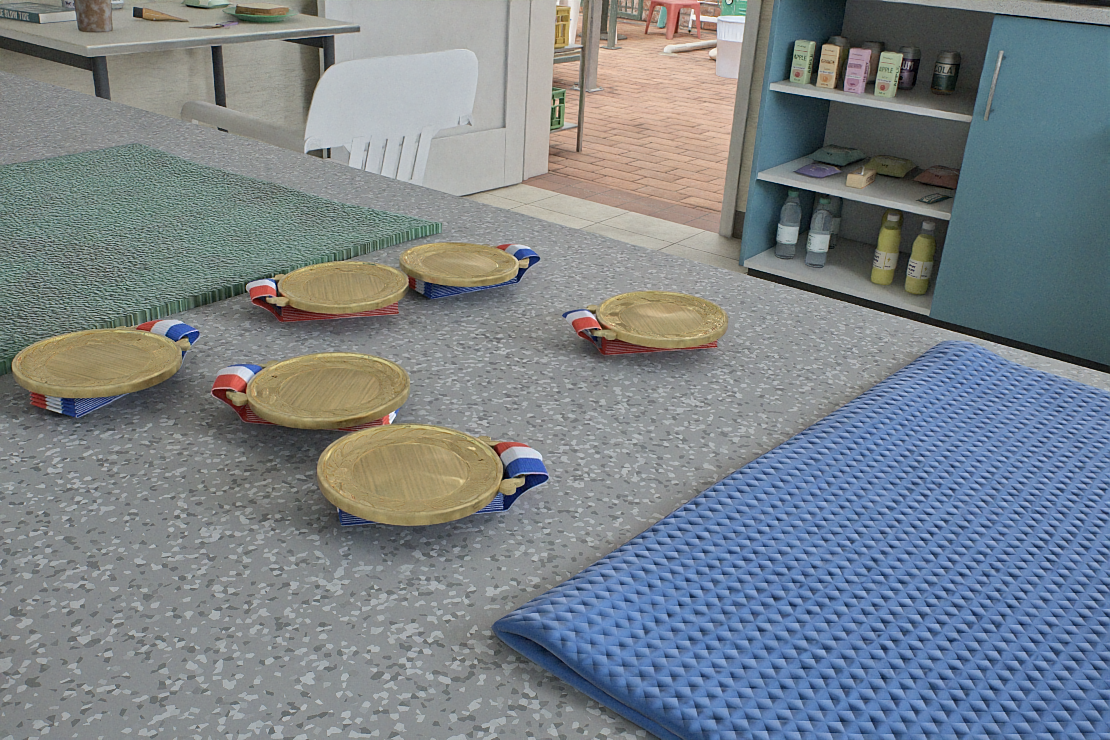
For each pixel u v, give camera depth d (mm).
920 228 3365
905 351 536
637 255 653
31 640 304
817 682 299
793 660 307
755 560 352
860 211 3469
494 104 4073
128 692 287
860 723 285
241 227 647
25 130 860
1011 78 2621
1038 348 2845
